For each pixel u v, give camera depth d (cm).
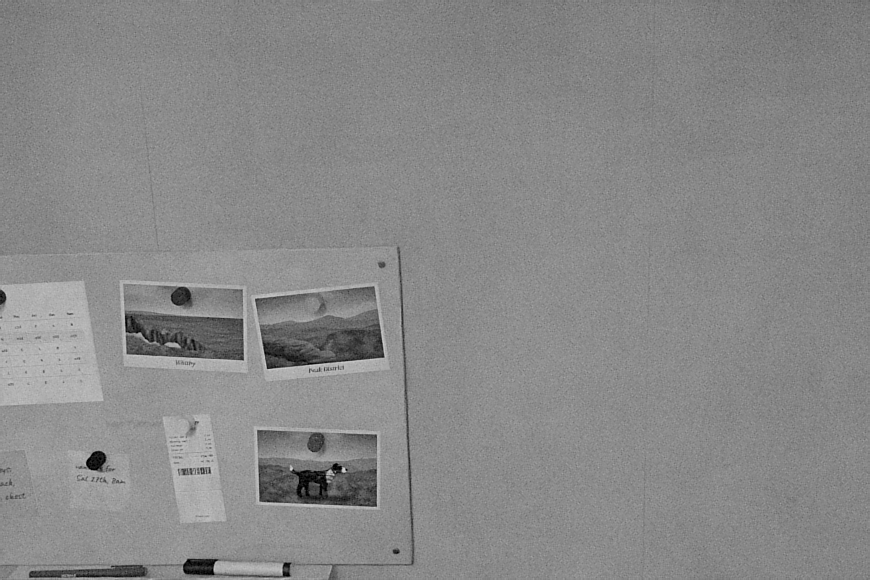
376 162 109.5
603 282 111.5
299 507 120.0
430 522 120.4
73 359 116.6
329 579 123.2
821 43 103.6
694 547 119.2
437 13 105.0
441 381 115.6
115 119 109.9
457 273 112.2
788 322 111.4
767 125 106.0
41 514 122.3
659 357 113.4
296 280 112.6
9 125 110.7
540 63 105.7
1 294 114.5
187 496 120.4
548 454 117.2
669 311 111.9
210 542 121.9
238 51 107.2
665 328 112.4
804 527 117.8
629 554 120.0
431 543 121.1
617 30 104.4
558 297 112.2
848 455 115.1
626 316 112.3
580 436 116.4
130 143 110.5
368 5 105.2
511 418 116.3
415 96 107.4
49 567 123.6
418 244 111.6
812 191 107.5
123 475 120.1
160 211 112.3
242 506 120.4
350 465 118.1
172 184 111.4
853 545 118.0
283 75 107.6
